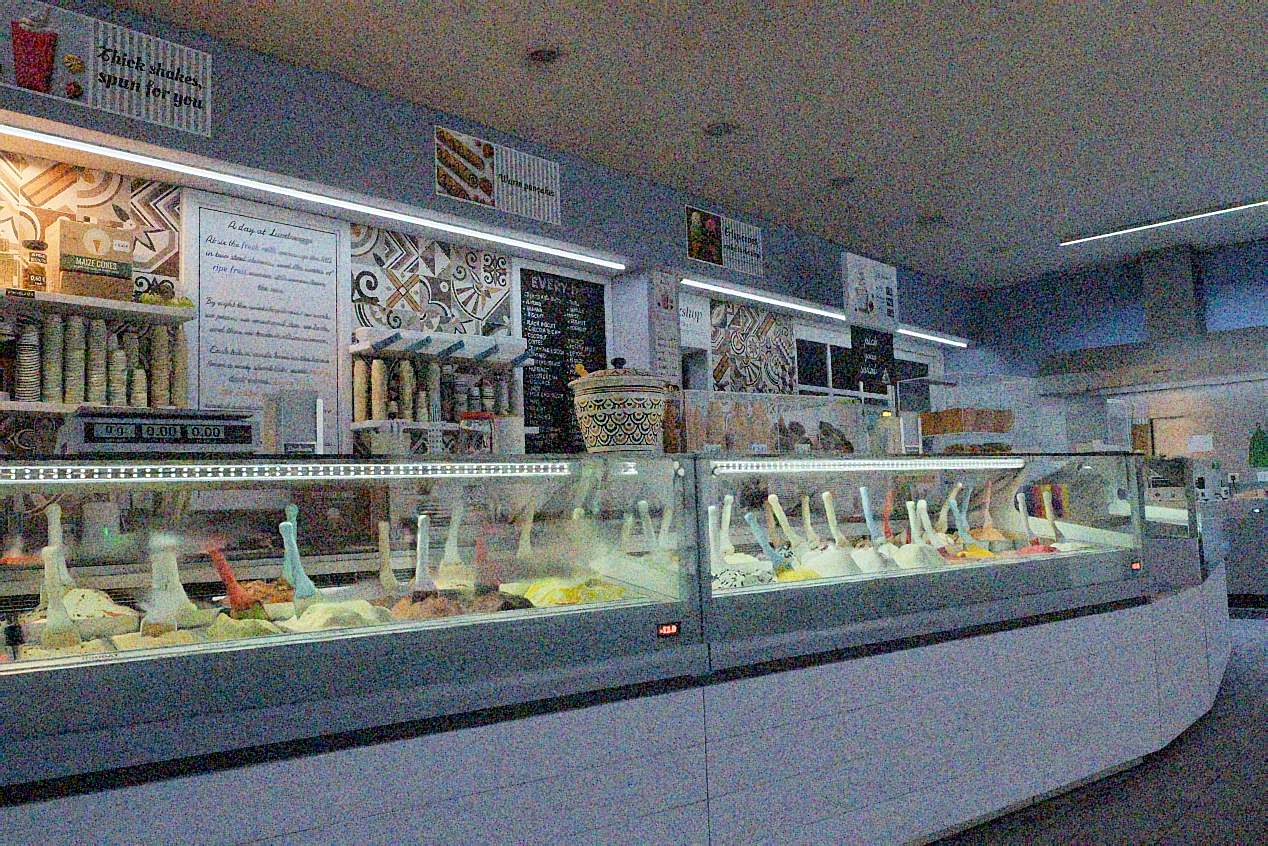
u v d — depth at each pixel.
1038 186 6.622
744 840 2.317
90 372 3.874
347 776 1.791
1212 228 7.864
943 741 2.768
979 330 9.963
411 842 1.849
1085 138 5.734
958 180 6.439
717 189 6.451
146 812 1.594
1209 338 8.080
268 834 1.702
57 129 3.699
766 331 7.841
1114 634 3.340
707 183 6.321
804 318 8.273
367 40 4.222
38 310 3.905
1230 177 6.552
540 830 2.009
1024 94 5.064
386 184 4.720
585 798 2.077
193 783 1.640
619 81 4.741
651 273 6.303
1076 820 2.968
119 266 3.988
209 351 4.434
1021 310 9.722
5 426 3.803
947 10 4.148
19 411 3.668
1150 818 2.951
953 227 7.582
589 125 5.279
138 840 1.584
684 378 7.346
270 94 4.300
